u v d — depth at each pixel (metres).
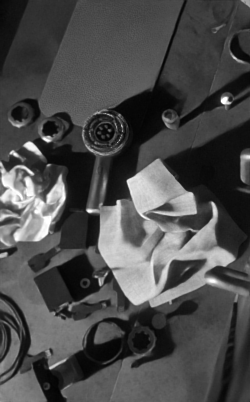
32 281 0.802
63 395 0.774
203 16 0.886
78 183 0.831
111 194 0.829
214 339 0.792
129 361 0.784
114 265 0.797
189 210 0.775
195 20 0.885
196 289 0.805
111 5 0.883
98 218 0.822
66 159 0.838
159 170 0.739
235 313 0.562
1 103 0.852
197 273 0.807
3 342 0.780
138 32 0.875
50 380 0.695
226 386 0.256
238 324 0.407
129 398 0.775
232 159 0.843
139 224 0.793
